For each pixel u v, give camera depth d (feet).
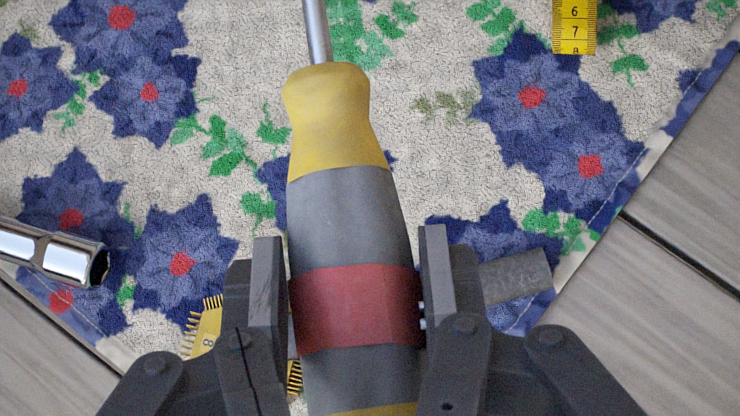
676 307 2.054
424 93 2.169
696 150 2.103
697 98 2.106
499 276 2.040
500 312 2.075
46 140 2.242
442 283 1.032
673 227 2.081
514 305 2.075
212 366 0.992
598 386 0.924
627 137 2.108
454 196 2.125
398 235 1.090
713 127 2.107
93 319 2.162
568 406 0.918
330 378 1.048
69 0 2.293
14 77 2.276
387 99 2.175
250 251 2.151
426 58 2.182
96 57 2.263
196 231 2.171
